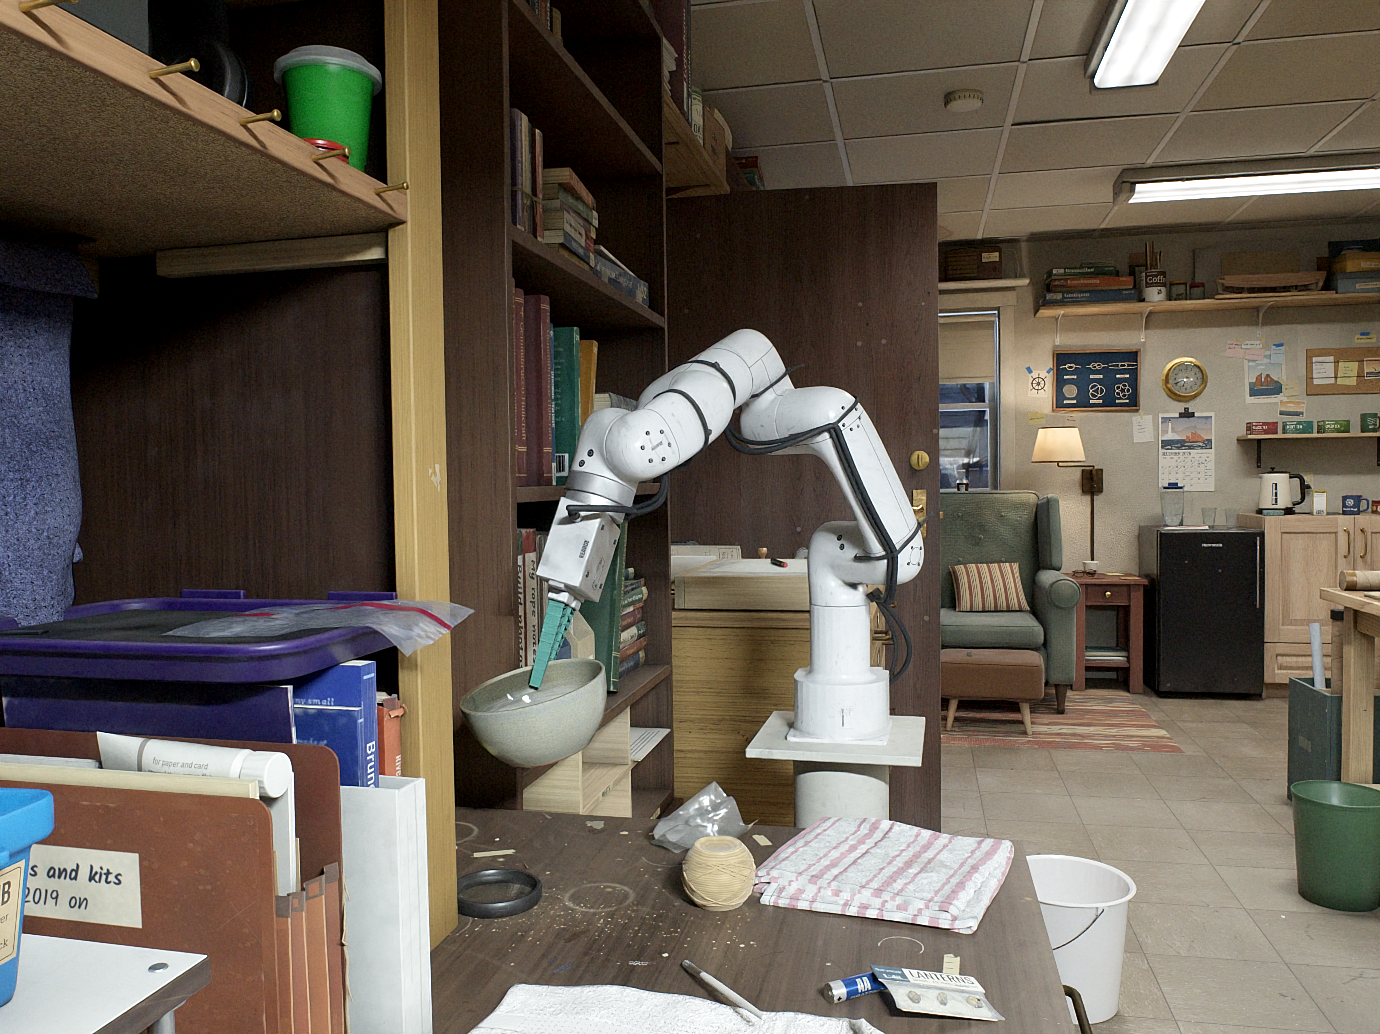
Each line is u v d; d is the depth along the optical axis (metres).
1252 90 3.392
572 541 1.074
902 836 1.035
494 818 1.159
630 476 1.095
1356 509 4.947
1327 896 2.581
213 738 0.642
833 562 1.319
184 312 0.891
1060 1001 0.734
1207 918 2.544
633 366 1.972
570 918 0.890
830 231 3.151
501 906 0.891
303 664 0.623
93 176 0.664
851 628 1.329
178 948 0.572
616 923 0.878
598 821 1.144
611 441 1.087
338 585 0.867
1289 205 4.872
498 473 1.212
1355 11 2.799
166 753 0.588
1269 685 5.030
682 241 3.206
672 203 3.205
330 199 0.731
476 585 1.223
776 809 2.001
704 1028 0.696
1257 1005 2.119
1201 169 4.196
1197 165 4.199
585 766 1.728
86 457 0.919
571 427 1.557
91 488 0.919
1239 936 2.440
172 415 0.897
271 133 0.627
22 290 0.758
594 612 1.720
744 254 3.184
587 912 0.902
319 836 0.626
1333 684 3.207
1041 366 5.610
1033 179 4.413
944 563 5.438
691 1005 0.721
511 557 1.212
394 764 0.793
